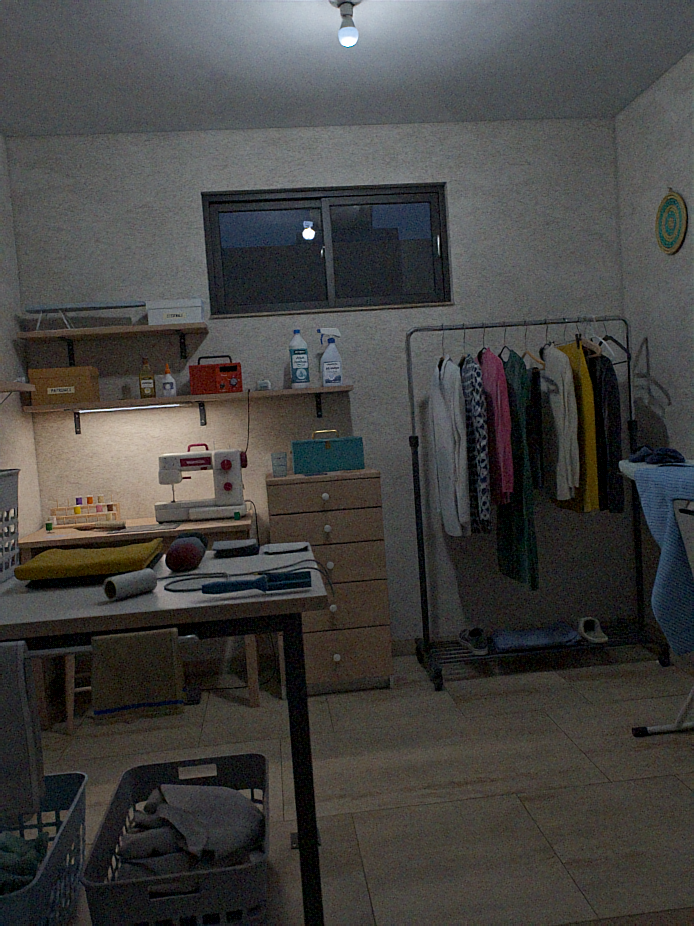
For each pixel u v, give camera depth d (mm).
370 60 2932
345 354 3644
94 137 3474
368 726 2945
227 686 3498
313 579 1693
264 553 2063
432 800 2358
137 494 3586
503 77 3169
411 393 3372
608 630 3590
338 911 1863
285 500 3213
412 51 2882
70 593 1722
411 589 3743
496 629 3583
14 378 3309
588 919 1773
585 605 3836
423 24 2685
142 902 1593
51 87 2974
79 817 1993
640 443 3694
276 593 1583
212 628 1565
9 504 1941
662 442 3487
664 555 2287
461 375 3423
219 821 1836
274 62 2894
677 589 2270
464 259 3673
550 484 3507
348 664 3281
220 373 3449
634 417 3481
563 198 3703
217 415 3601
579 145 3696
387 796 2401
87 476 3559
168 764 2128
